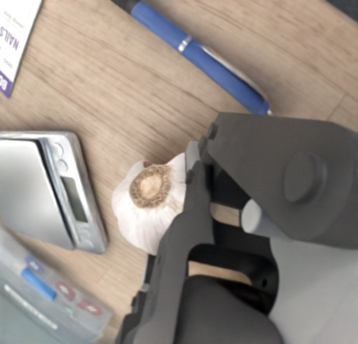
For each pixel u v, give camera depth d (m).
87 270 0.224
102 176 0.173
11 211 0.207
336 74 0.101
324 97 0.106
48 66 0.161
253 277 0.059
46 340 0.294
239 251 0.055
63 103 0.166
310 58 0.104
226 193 0.073
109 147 0.162
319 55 0.102
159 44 0.130
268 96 0.117
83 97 0.158
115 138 0.158
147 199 0.111
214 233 0.058
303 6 0.098
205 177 0.073
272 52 0.110
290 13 0.101
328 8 0.094
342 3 0.718
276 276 0.051
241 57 0.116
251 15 0.109
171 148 0.146
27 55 0.166
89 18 0.140
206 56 0.114
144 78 0.139
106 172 0.170
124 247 0.190
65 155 0.162
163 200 0.107
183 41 0.115
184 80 0.131
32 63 0.166
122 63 0.141
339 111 0.105
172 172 0.115
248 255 0.056
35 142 0.163
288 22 0.103
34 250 0.254
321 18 0.097
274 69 0.112
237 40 0.115
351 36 0.093
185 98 0.134
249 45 0.113
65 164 0.164
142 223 0.105
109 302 0.233
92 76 0.151
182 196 0.108
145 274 0.105
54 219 0.182
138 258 0.188
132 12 0.120
